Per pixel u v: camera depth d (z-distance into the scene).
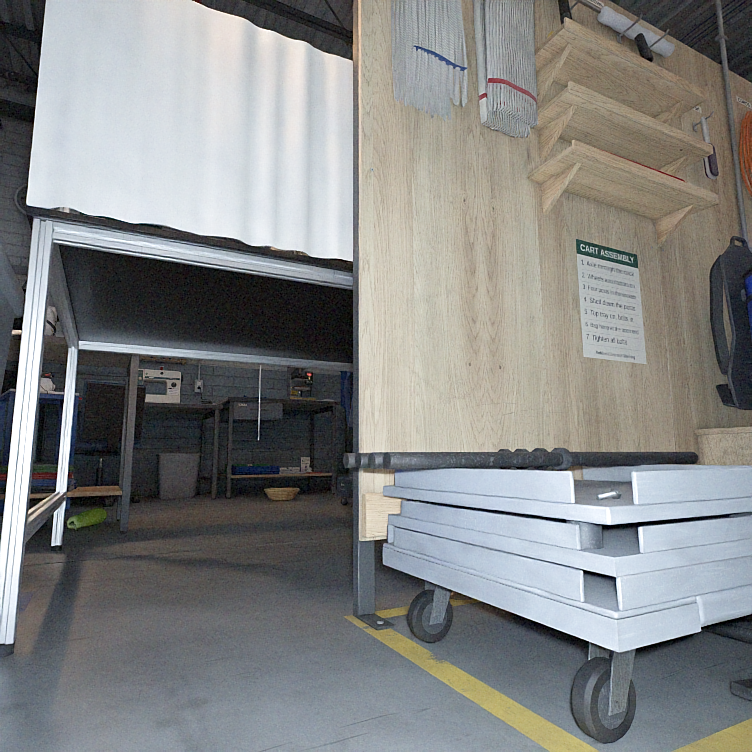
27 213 1.002
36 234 1.013
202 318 1.750
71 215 1.035
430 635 0.946
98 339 2.048
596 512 0.590
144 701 0.733
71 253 1.191
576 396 1.469
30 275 0.998
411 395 1.215
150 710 0.706
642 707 0.706
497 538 0.747
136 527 2.583
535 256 1.470
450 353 1.284
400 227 1.267
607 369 1.545
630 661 0.639
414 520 0.945
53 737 0.641
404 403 1.203
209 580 1.452
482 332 1.341
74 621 1.096
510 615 1.115
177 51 1.161
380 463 0.822
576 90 1.389
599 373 1.526
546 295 1.469
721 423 1.776
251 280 1.378
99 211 1.048
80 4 1.084
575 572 0.611
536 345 1.424
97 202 1.050
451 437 1.251
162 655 0.902
